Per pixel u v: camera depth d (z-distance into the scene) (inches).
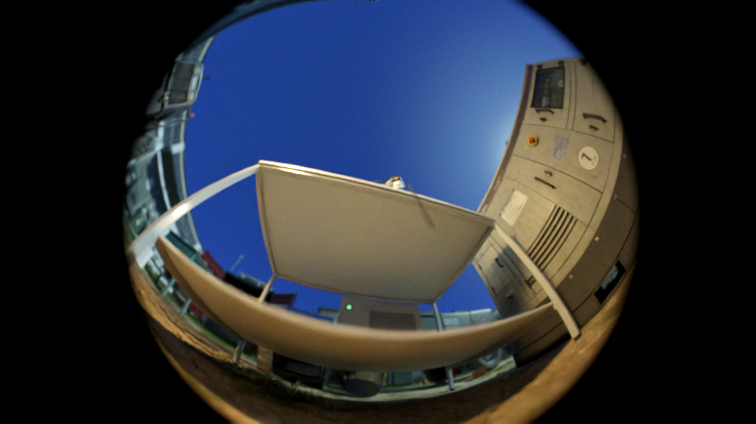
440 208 29.80
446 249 36.85
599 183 9.07
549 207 22.84
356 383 29.85
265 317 7.64
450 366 26.26
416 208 31.13
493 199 43.64
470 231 34.30
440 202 30.56
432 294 47.12
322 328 7.56
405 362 15.17
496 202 42.06
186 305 25.10
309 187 28.57
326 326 7.77
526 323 13.47
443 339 9.21
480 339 11.69
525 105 28.02
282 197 29.40
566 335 8.58
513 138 35.48
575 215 15.47
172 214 6.92
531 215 28.12
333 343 9.26
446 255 37.91
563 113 15.14
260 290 161.49
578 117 10.88
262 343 16.61
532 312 10.72
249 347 94.06
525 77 23.78
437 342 9.57
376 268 39.61
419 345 9.63
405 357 12.64
